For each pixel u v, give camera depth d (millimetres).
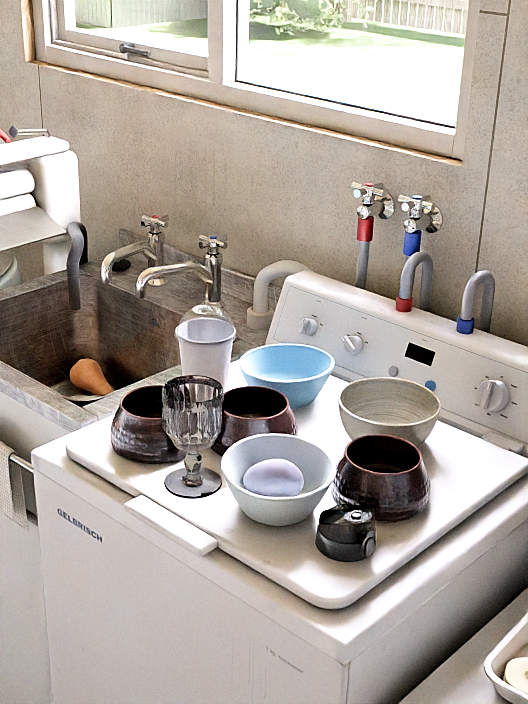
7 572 1969
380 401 1574
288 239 1995
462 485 1431
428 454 1503
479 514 1405
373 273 1874
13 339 2113
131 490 1409
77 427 1639
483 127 1629
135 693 1533
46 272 2253
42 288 2138
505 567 1450
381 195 1742
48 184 2124
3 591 2006
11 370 1788
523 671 1266
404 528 1335
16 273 2328
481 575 1394
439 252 1760
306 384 1568
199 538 1308
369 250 1864
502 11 1547
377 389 1571
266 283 1941
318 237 1940
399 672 1295
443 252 1754
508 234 1656
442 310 1793
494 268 1694
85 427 1588
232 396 1537
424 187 1740
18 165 2108
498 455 1506
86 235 2237
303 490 1385
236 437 1455
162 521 1339
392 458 1446
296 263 1908
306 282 1821
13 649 2056
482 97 1614
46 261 2240
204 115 2050
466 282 1741
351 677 1201
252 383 1591
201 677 1394
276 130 1930
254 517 1324
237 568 1284
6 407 1799
